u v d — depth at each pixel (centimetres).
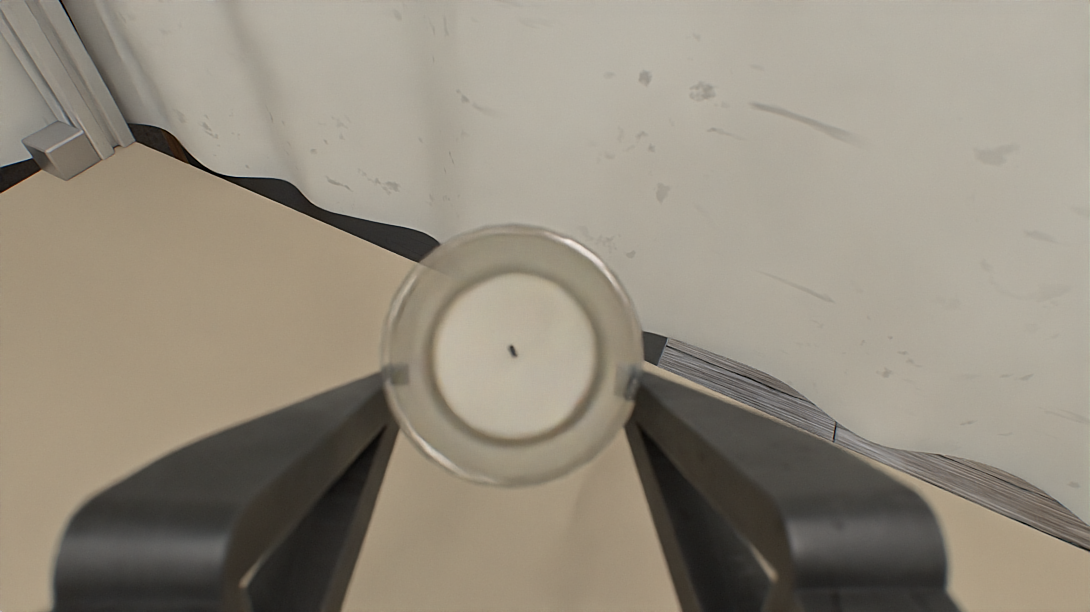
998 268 31.1
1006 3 24.4
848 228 35.3
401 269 52.8
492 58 35.5
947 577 7.0
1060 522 116.3
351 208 55.9
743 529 8.1
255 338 47.1
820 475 7.9
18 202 55.0
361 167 51.7
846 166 32.7
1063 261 29.3
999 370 36.0
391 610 35.3
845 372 42.4
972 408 39.4
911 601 6.8
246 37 45.3
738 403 46.1
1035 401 38.0
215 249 52.9
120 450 40.5
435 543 38.0
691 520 11.1
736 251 40.5
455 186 46.2
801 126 32.4
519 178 41.3
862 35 27.9
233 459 8.3
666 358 135.4
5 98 54.8
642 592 36.9
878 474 7.8
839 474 7.9
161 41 49.4
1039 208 28.3
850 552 6.9
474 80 37.3
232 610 6.9
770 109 32.5
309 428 9.6
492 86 36.9
